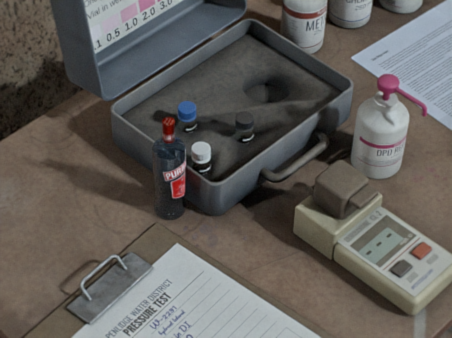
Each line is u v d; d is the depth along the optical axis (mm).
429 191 1514
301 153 1546
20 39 2158
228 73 1603
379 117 1463
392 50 1703
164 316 1360
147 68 1564
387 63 1683
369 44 1712
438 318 1375
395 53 1698
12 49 2153
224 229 1461
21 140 1558
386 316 1375
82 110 1600
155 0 1609
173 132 1376
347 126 1593
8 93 2162
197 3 1673
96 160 1536
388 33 1730
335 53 1696
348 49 1703
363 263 1385
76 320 1354
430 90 1646
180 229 1459
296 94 1578
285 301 1386
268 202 1494
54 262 1417
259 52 1635
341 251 1401
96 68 1479
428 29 1738
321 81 1597
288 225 1468
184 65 1593
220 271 1409
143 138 1486
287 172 1483
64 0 1445
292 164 1491
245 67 1613
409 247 1401
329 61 1683
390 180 1526
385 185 1519
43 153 1542
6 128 2168
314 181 1521
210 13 1655
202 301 1376
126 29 1591
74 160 1535
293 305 1383
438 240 1458
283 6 1651
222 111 1551
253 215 1478
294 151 1527
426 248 1396
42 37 2183
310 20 1642
